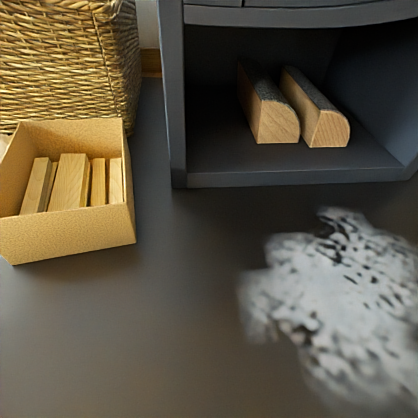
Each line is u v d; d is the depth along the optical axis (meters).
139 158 0.554
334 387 0.291
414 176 0.569
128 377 0.283
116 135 0.510
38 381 0.281
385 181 0.550
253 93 0.544
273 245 0.414
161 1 0.296
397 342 0.328
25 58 0.472
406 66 0.532
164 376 0.285
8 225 0.315
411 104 0.517
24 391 0.277
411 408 0.291
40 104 0.525
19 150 0.427
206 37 0.678
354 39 0.667
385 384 0.299
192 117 0.620
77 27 0.443
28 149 0.458
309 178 0.517
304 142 0.571
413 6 0.339
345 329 0.332
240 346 0.309
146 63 0.884
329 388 0.290
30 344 0.302
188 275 0.367
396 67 0.551
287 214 0.465
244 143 0.554
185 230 0.424
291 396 0.281
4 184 0.372
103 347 0.301
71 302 0.334
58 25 0.439
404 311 0.356
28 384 0.280
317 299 0.356
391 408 0.288
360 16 0.333
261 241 0.418
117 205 0.336
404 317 0.351
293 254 0.404
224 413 0.268
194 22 0.311
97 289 0.347
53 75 0.488
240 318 0.331
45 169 0.451
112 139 0.514
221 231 0.427
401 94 0.537
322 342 0.319
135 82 0.686
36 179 0.432
